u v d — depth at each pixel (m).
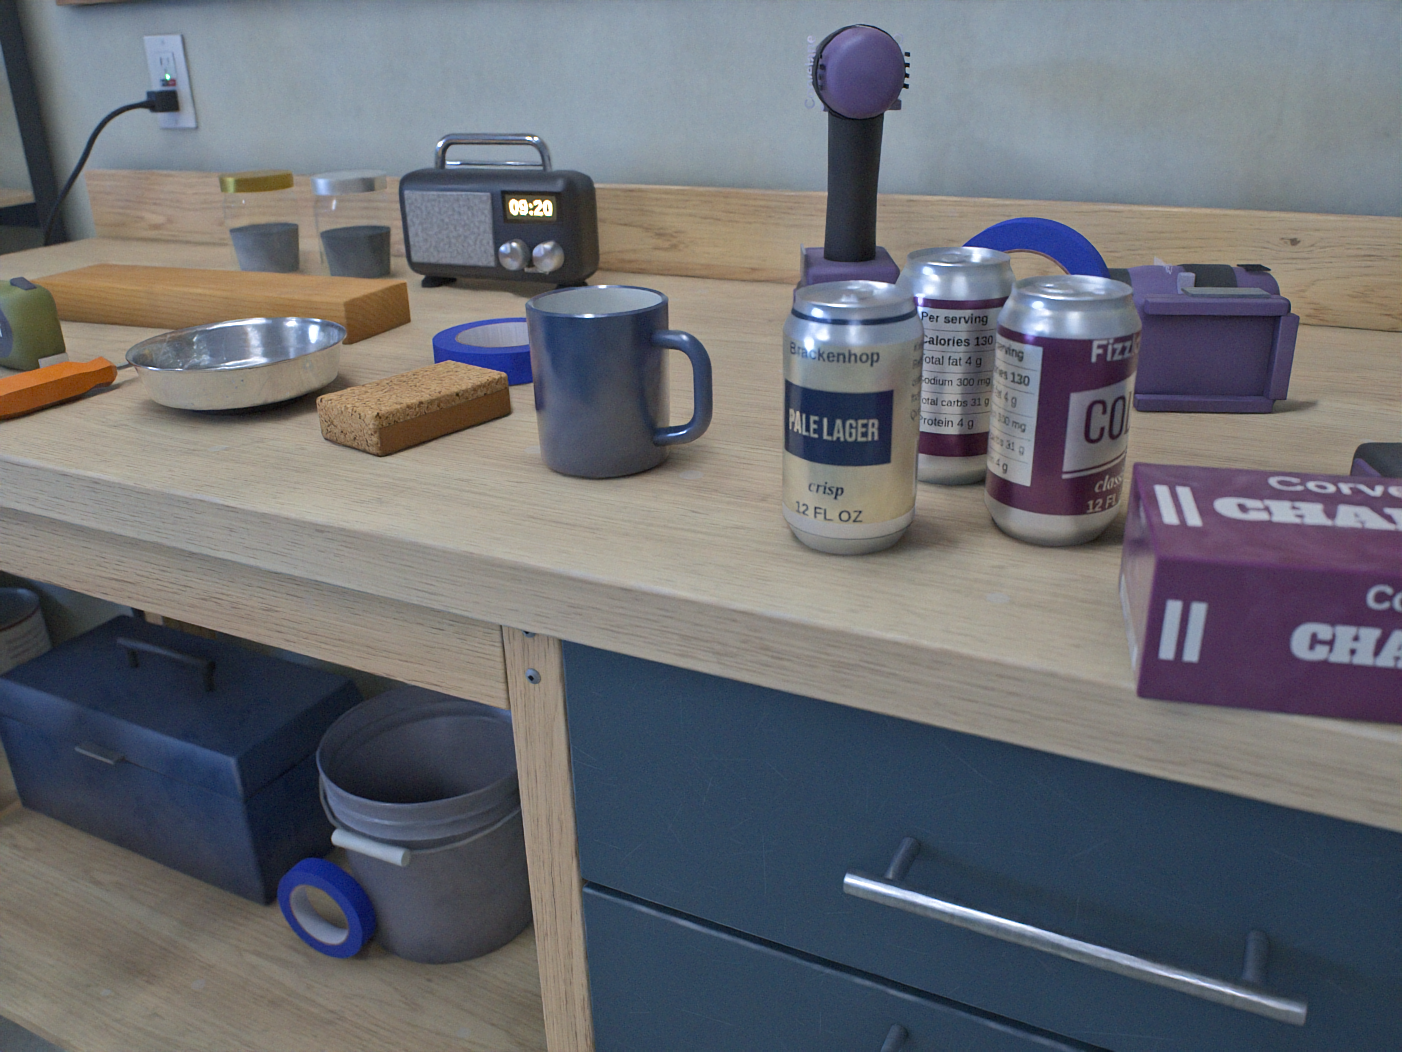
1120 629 0.483
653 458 0.668
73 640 1.558
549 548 0.574
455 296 1.144
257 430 0.762
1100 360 0.519
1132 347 0.525
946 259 0.615
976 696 0.475
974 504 0.614
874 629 0.489
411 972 1.255
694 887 0.653
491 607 0.581
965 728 0.483
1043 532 0.556
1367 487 0.463
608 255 1.238
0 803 1.713
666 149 1.200
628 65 1.185
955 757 0.544
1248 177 0.970
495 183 1.104
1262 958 0.490
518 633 0.649
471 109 1.288
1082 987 0.559
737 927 0.649
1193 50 0.954
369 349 0.956
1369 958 0.487
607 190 1.210
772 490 0.639
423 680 0.700
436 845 1.187
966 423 0.619
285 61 1.380
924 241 1.081
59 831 1.493
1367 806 0.418
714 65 1.144
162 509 0.674
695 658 0.534
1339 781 0.420
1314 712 0.417
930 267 0.599
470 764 1.413
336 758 1.292
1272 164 0.958
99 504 0.701
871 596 0.517
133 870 1.419
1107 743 0.456
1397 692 0.406
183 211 1.500
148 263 1.378
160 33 1.452
